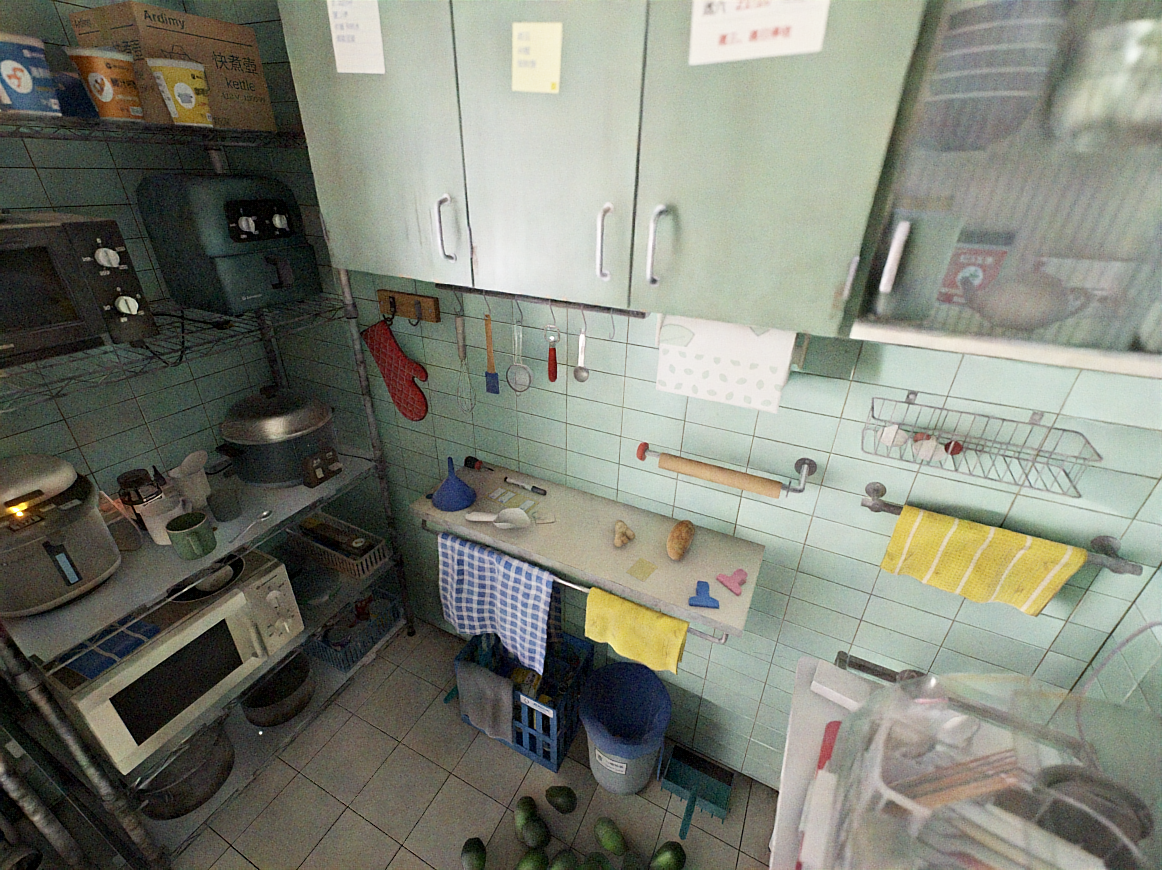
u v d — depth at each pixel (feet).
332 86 2.908
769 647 4.380
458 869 4.469
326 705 5.482
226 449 4.495
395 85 2.729
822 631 4.074
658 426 3.984
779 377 2.848
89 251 3.114
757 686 4.622
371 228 3.202
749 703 4.753
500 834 4.697
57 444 4.290
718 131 2.145
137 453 4.806
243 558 4.707
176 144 4.429
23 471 3.406
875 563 3.643
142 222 4.458
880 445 3.302
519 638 4.381
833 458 3.471
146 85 3.484
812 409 3.402
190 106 3.315
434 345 4.703
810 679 3.237
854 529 3.611
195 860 4.518
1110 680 3.070
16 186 3.776
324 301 4.772
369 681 6.029
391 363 4.792
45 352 3.045
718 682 4.822
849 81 1.896
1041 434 2.897
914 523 3.163
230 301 3.964
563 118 2.406
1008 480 3.062
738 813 4.880
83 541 3.573
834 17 1.846
